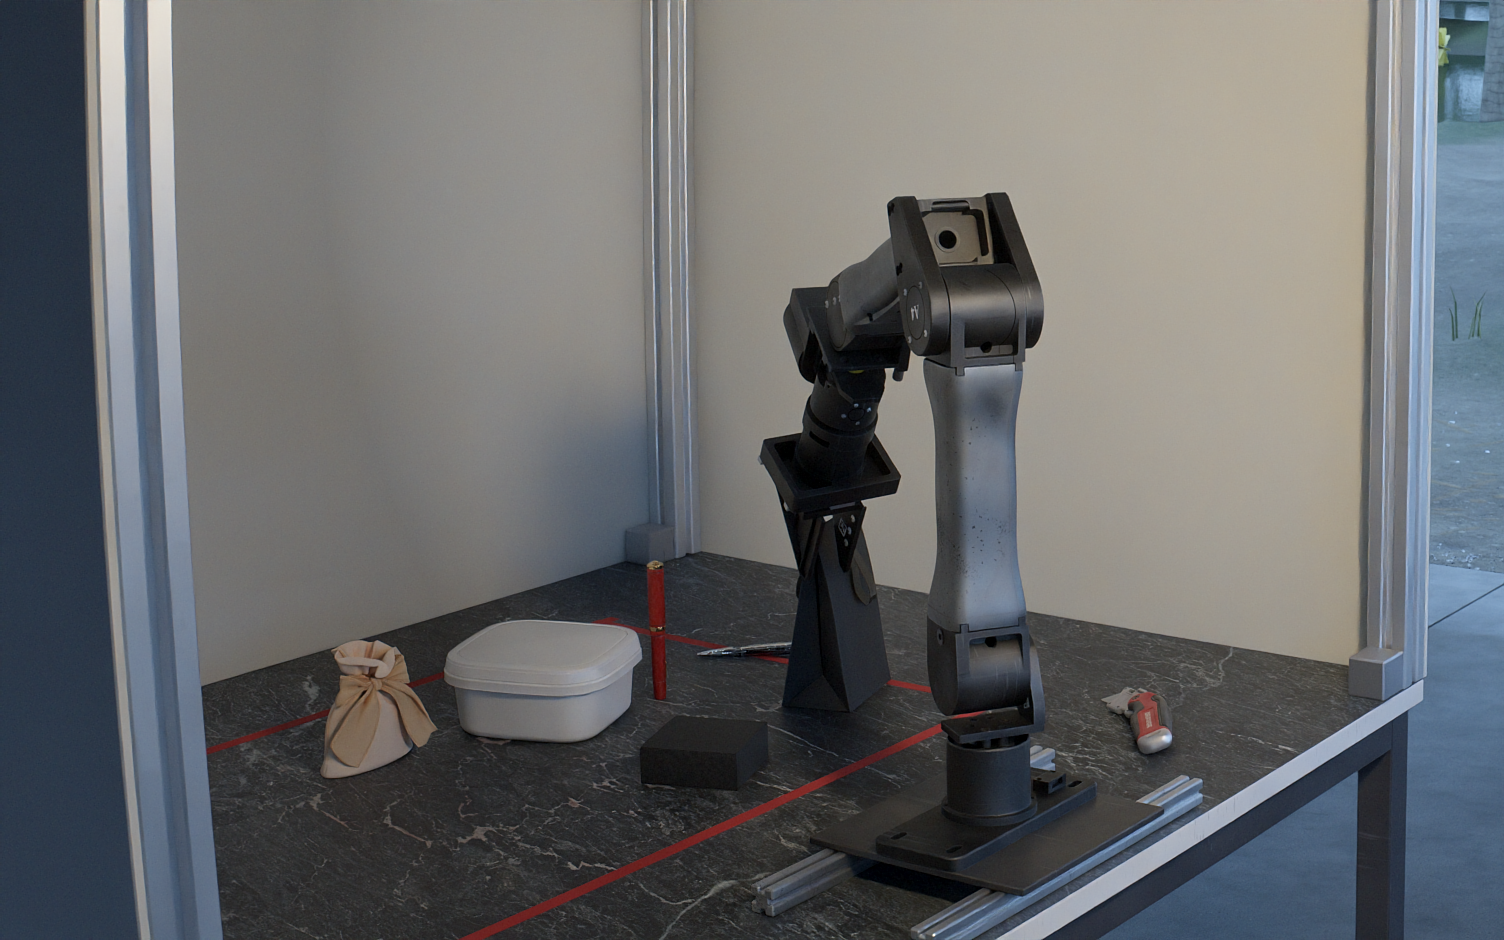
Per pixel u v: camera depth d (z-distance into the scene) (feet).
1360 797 7.127
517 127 7.705
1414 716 15.745
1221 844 6.155
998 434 5.594
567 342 7.953
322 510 7.015
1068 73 7.595
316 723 6.360
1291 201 7.271
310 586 6.976
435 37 7.365
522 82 7.716
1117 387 7.588
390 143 7.217
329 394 7.031
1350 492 7.244
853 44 7.966
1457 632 17.715
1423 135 7.010
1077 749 6.462
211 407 6.630
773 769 6.210
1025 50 7.662
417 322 7.346
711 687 6.880
